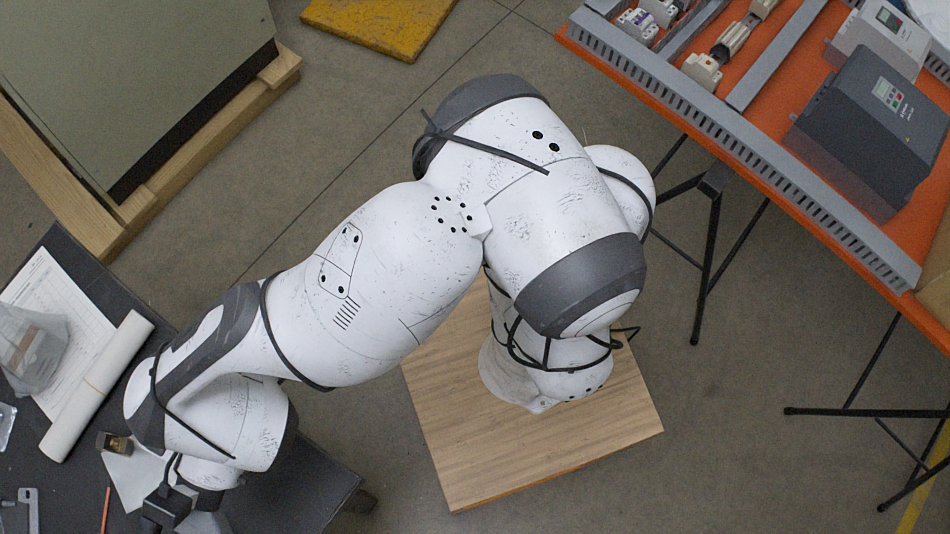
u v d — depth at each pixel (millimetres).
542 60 2364
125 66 1648
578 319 452
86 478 985
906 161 1086
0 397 1027
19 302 1094
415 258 431
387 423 1876
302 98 2281
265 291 506
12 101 2283
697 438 1874
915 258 1229
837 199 1205
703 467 1841
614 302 450
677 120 1334
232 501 987
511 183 459
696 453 1857
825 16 1475
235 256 2054
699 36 1421
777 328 2005
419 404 1099
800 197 1234
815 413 1758
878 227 1253
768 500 1802
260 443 631
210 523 711
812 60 1414
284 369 510
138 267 2032
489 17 2437
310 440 1031
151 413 568
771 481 1824
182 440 596
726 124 1259
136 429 581
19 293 1100
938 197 1289
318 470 1011
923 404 1909
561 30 1410
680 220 2137
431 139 485
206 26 1820
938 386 1932
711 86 1326
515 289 472
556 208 448
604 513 1792
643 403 1107
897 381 1940
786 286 2059
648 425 1093
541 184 453
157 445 594
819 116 1186
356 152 2201
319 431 1861
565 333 469
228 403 618
